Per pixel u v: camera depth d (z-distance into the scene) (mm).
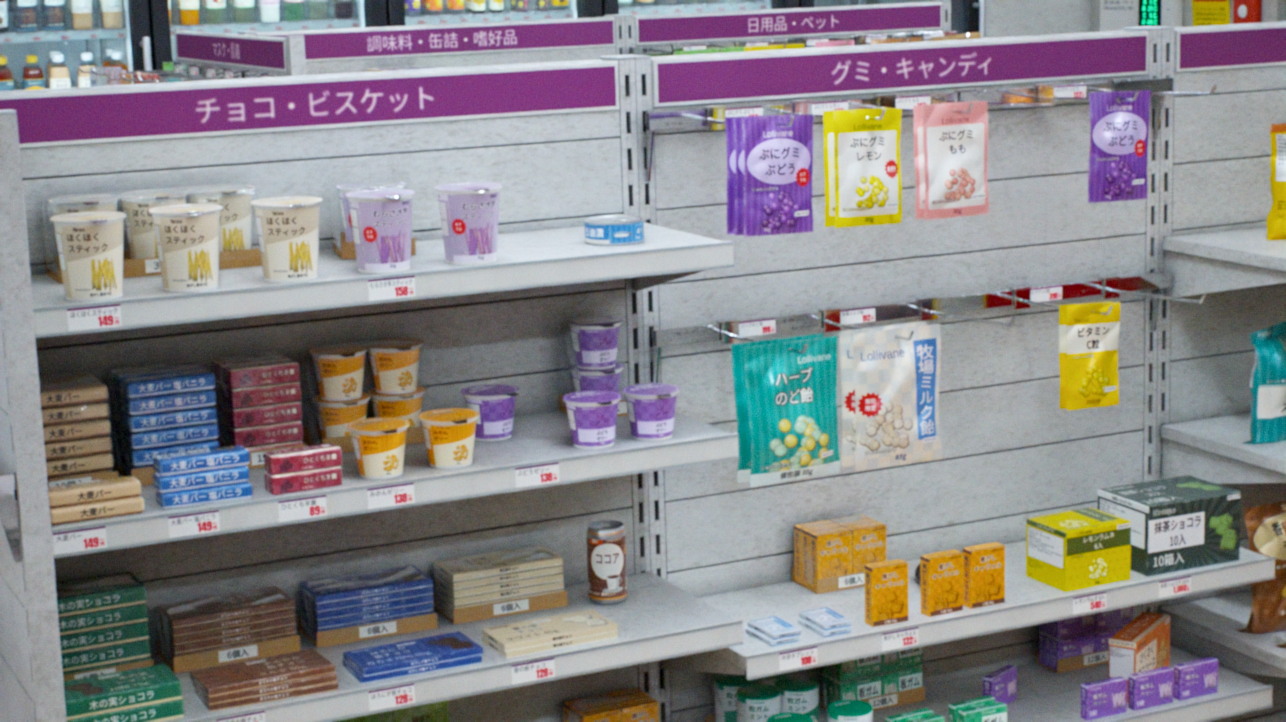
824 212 3132
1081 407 3123
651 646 2794
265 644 2760
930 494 3287
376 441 2615
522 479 2678
